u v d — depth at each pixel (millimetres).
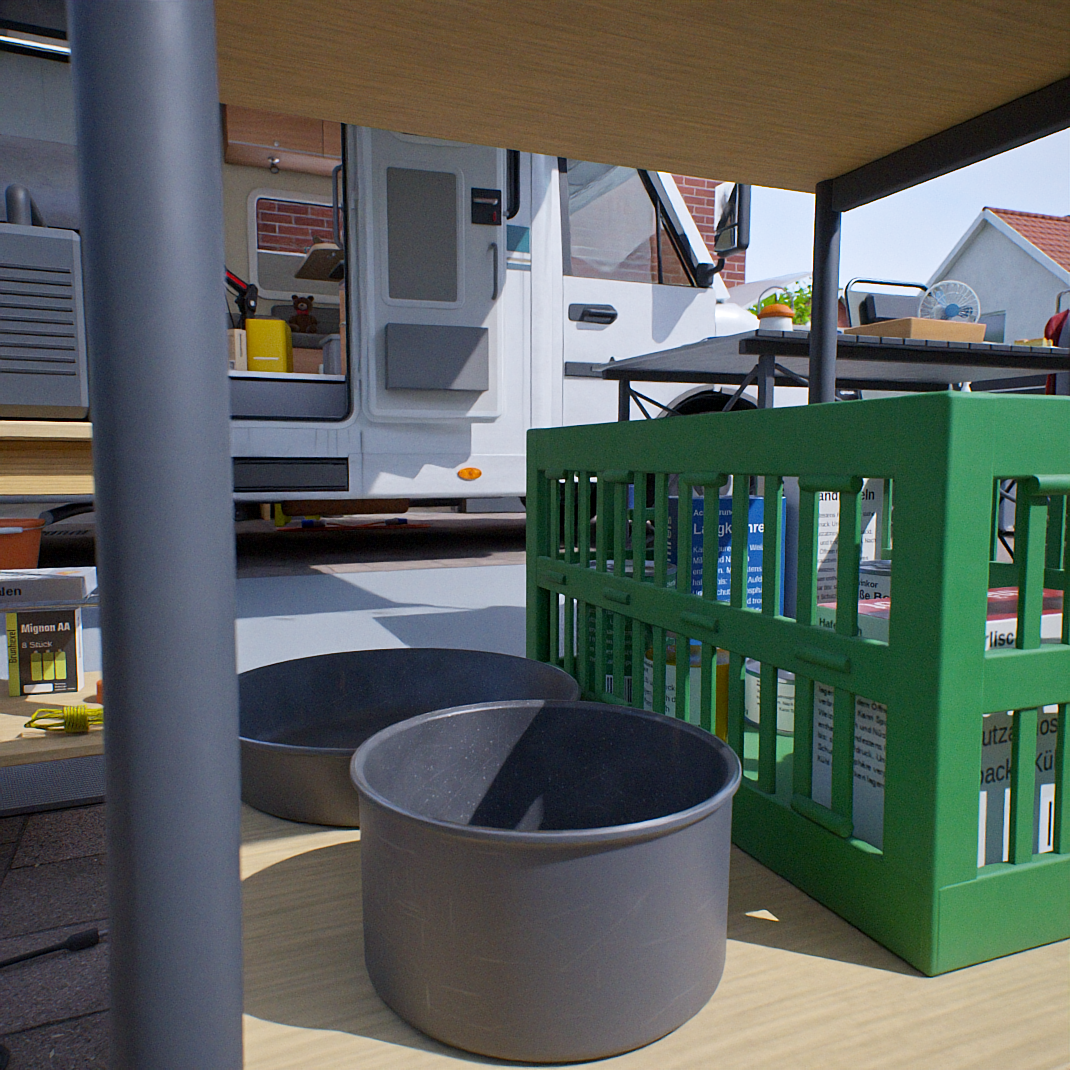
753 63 581
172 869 168
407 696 662
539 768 417
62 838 1084
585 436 583
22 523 2913
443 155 3608
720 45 556
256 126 5161
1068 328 5035
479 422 3778
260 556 4216
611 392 4290
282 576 3466
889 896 347
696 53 567
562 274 4160
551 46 557
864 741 391
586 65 583
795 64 584
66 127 3199
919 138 718
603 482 565
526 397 3976
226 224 5520
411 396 3651
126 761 166
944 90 628
